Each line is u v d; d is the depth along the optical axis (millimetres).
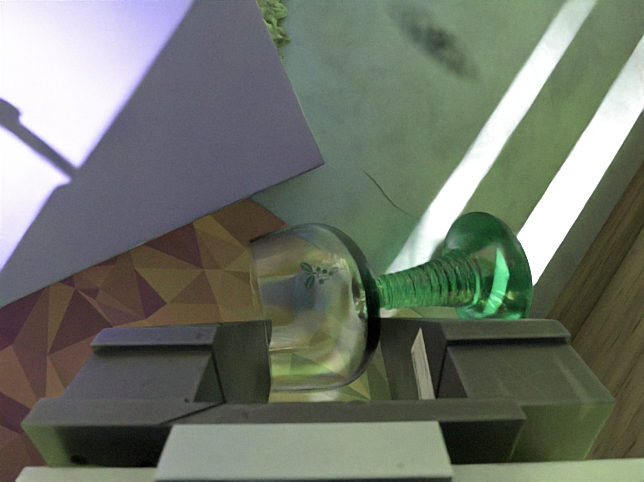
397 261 223
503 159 231
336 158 209
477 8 218
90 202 158
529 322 74
